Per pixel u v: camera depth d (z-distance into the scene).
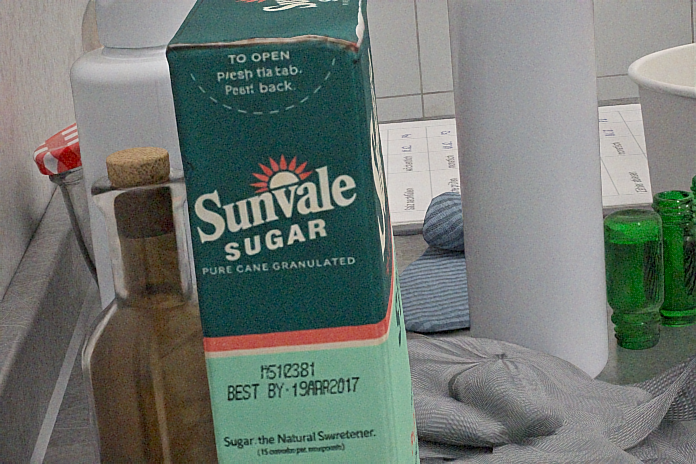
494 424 0.472
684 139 0.675
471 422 0.469
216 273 0.332
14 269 0.663
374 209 0.328
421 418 0.475
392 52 1.786
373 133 0.339
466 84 0.560
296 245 0.329
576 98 0.555
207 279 0.332
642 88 0.696
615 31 1.791
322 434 0.341
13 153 0.685
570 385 0.496
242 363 0.337
